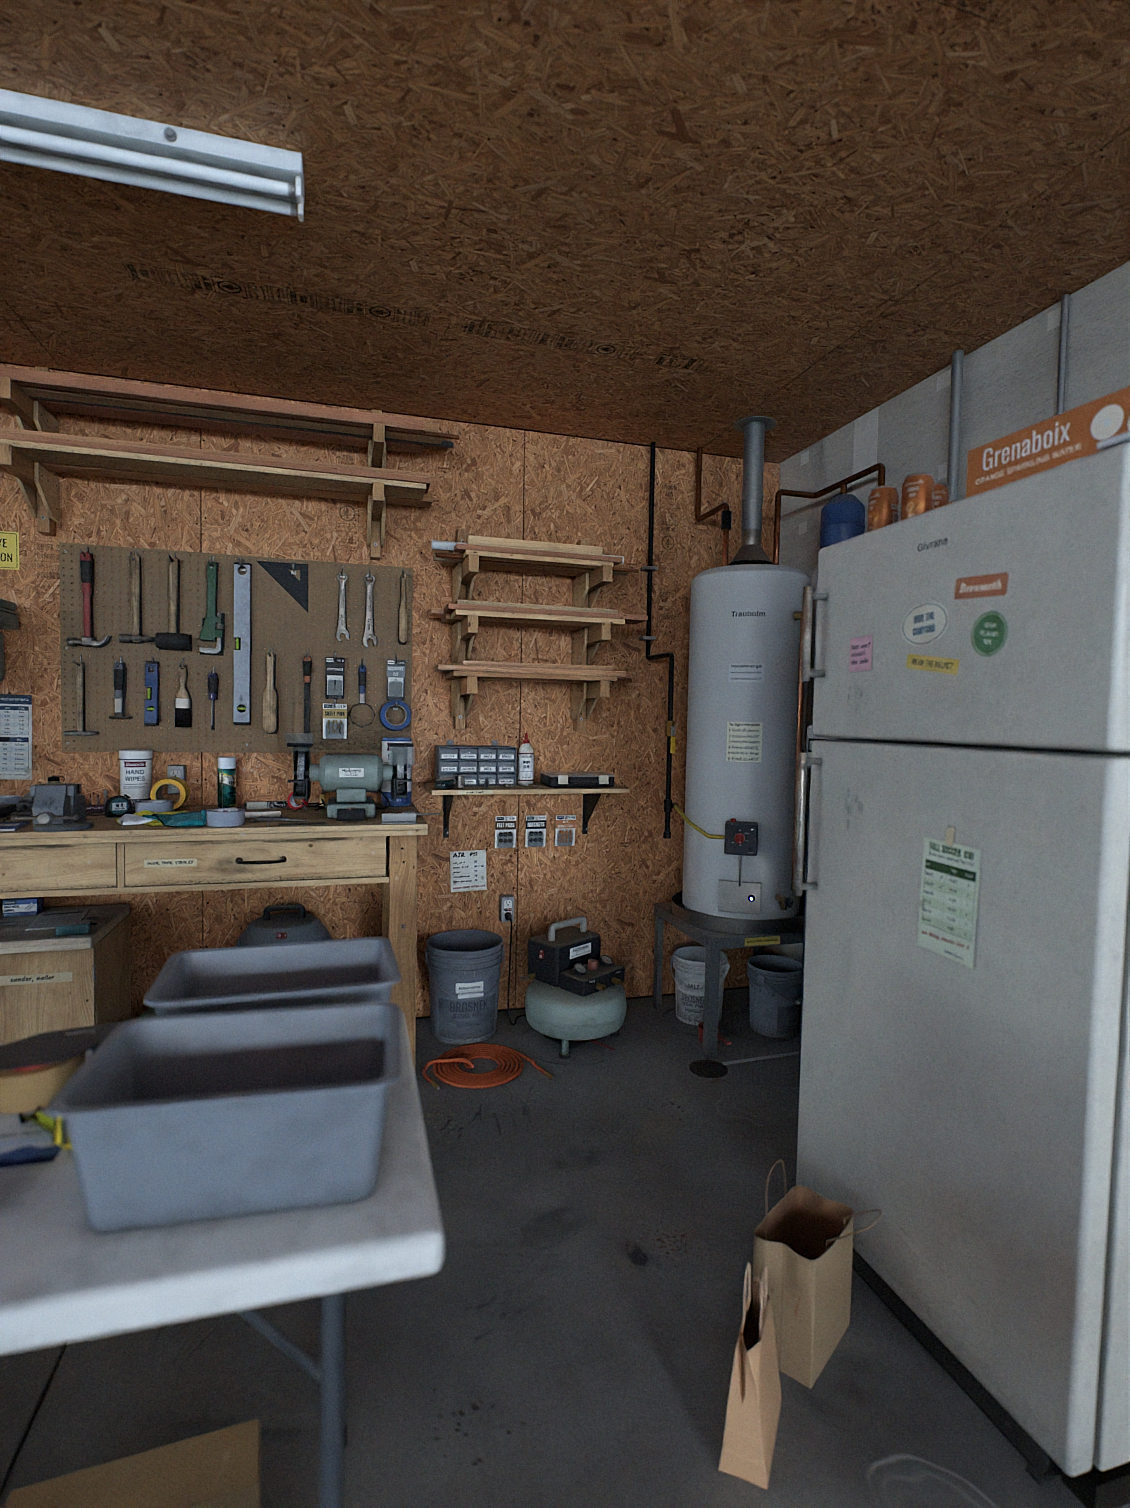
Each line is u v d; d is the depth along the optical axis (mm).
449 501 3027
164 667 2744
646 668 3306
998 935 1293
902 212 1731
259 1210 769
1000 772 1291
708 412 2888
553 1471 1249
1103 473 1115
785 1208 1592
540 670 2802
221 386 2738
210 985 1178
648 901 3368
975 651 1344
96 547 2662
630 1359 1472
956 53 1315
